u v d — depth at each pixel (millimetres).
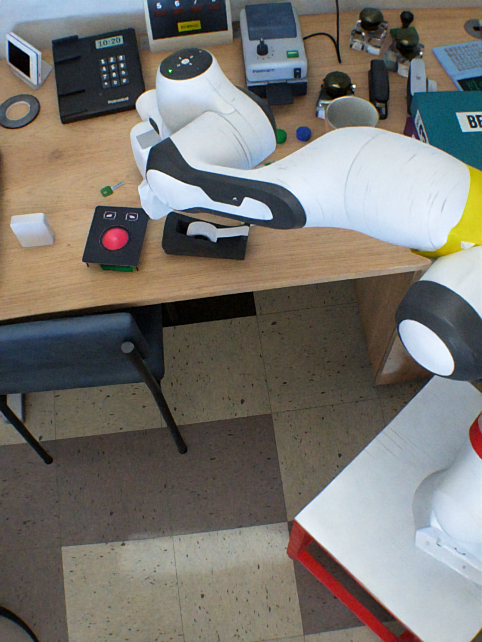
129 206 1306
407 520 1162
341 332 1985
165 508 1795
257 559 1729
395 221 626
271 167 716
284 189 697
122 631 1661
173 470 1838
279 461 1836
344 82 1301
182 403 1916
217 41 1476
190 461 1846
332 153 671
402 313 627
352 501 1182
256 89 1371
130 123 1396
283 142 1350
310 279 1229
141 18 1487
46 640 1654
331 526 1165
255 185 716
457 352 595
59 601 1697
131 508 1798
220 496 1803
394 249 1242
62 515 1795
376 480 1195
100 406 1922
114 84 1397
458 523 807
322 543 1154
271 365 1952
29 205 1320
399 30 1367
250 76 1337
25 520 1792
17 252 1275
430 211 599
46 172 1353
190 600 1691
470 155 1205
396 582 1118
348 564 1136
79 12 1441
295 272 1230
